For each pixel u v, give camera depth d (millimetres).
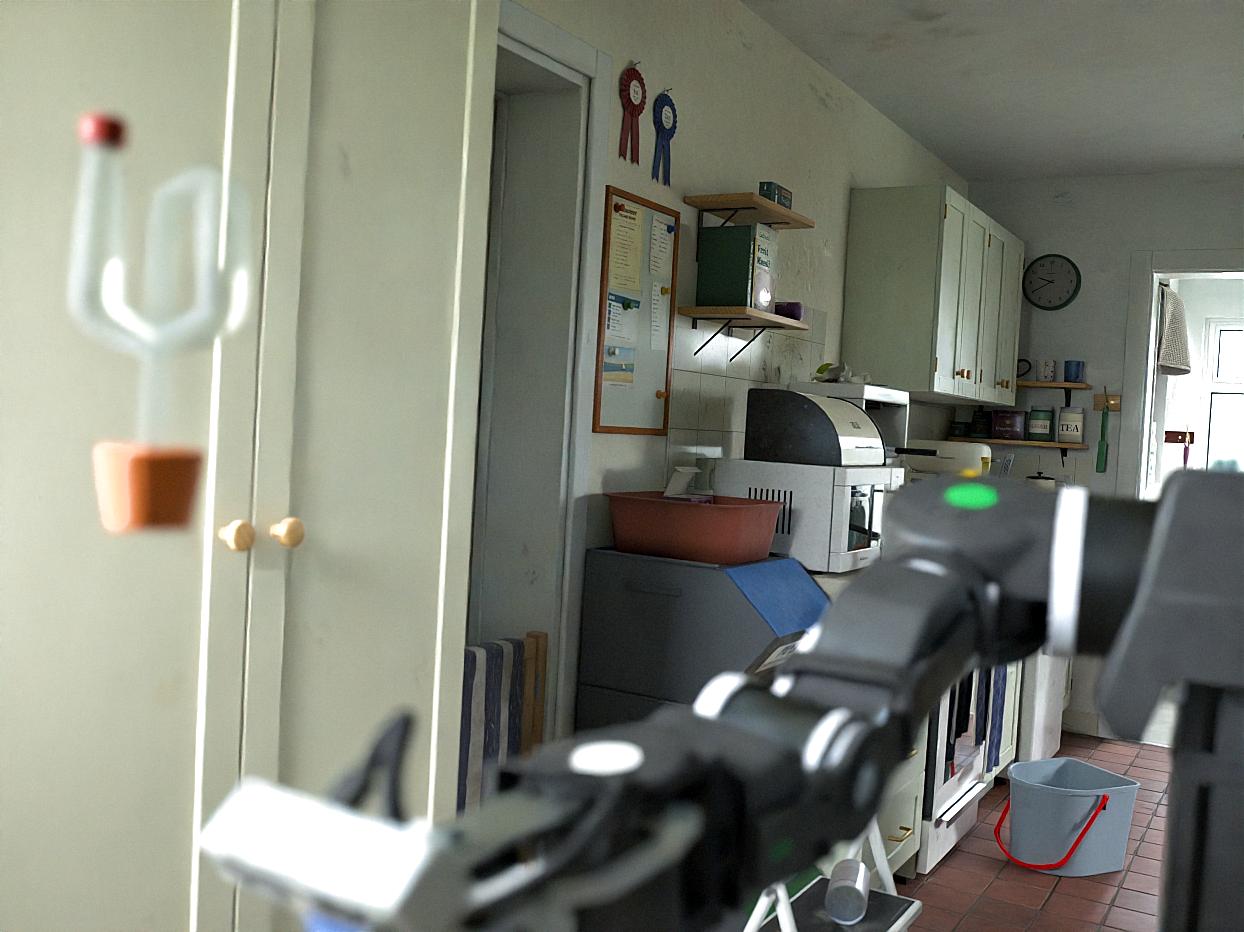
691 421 3147
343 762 1469
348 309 1428
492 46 1622
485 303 2745
